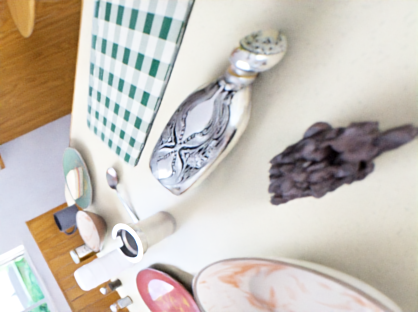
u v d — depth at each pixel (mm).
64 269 1271
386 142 101
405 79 100
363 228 135
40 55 1086
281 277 188
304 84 130
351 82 114
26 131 1498
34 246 1326
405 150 109
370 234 134
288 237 176
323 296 165
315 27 116
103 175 421
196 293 253
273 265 187
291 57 129
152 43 201
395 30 97
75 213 636
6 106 1250
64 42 1086
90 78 310
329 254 157
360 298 145
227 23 148
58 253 1294
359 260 144
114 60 252
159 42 194
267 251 197
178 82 199
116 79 264
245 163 179
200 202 240
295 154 135
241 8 139
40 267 1295
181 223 284
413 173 110
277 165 147
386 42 100
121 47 234
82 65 318
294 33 124
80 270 482
